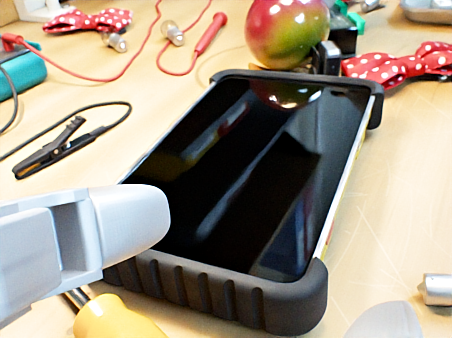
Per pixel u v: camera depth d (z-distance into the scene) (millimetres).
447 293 215
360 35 473
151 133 386
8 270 93
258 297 200
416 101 390
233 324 227
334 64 374
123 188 138
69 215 126
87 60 536
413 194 294
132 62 518
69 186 334
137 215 135
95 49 564
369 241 264
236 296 202
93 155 366
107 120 411
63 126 410
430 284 218
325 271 201
